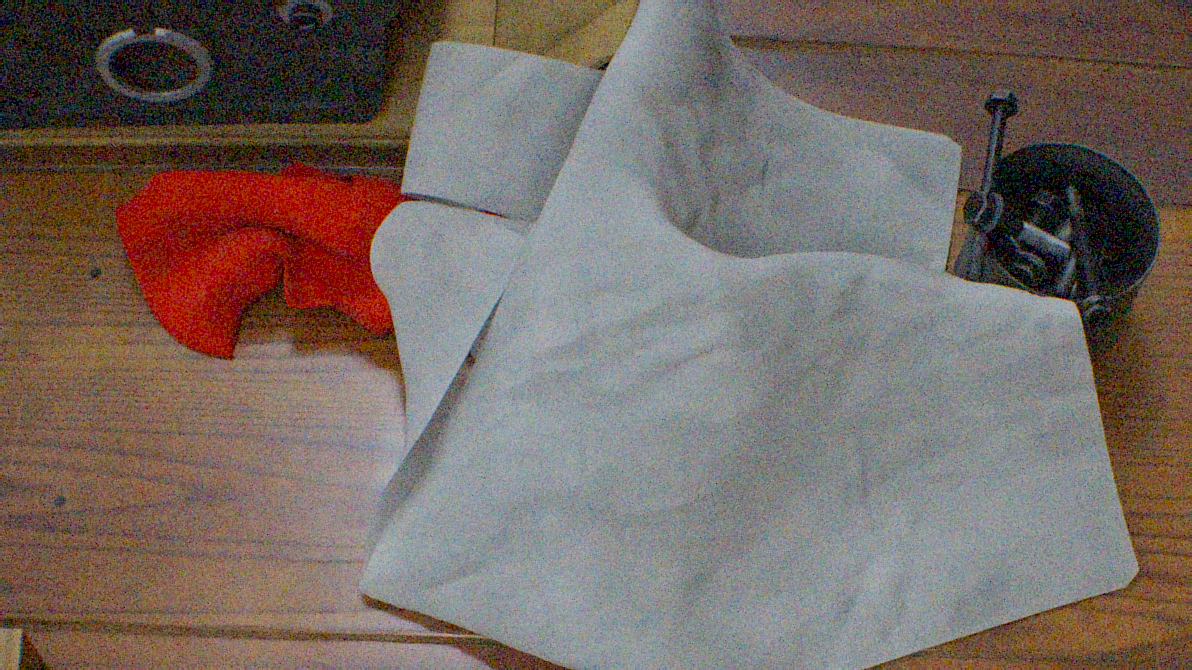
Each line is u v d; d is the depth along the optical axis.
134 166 0.811
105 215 0.801
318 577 0.746
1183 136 0.842
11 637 0.688
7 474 0.755
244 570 0.745
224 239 0.778
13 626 0.733
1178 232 0.823
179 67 0.786
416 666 0.735
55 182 0.806
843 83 0.842
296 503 0.757
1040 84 0.847
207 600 0.740
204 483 0.758
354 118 0.810
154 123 0.808
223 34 0.759
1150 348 0.801
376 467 0.764
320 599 0.743
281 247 0.766
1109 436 0.785
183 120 0.807
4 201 0.801
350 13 0.746
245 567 0.746
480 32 0.834
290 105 0.802
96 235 0.797
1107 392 0.792
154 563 0.745
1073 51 0.855
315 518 0.755
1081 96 0.846
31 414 0.765
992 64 0.850
